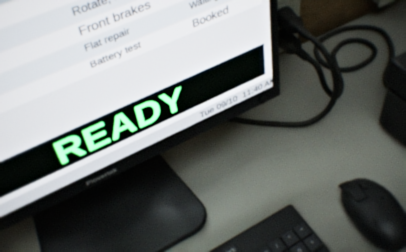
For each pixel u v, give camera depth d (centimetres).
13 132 48.5
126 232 63.5
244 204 66.3
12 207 53.5
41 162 52.1
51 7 43.5
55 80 47.6
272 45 59.3
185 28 51.7
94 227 64.4
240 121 75.3
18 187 52.4
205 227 64.5
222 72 57.6
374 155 69.8
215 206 66.5
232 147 73.1
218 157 72.0
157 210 65.3
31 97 47.4
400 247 58.8
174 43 52.1
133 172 69.9
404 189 65.7
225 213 65.6
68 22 45.0
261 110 77.6
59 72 47.3
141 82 52.7
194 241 63.2
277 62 61.4
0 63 44.0
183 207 65.3
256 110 77.7
